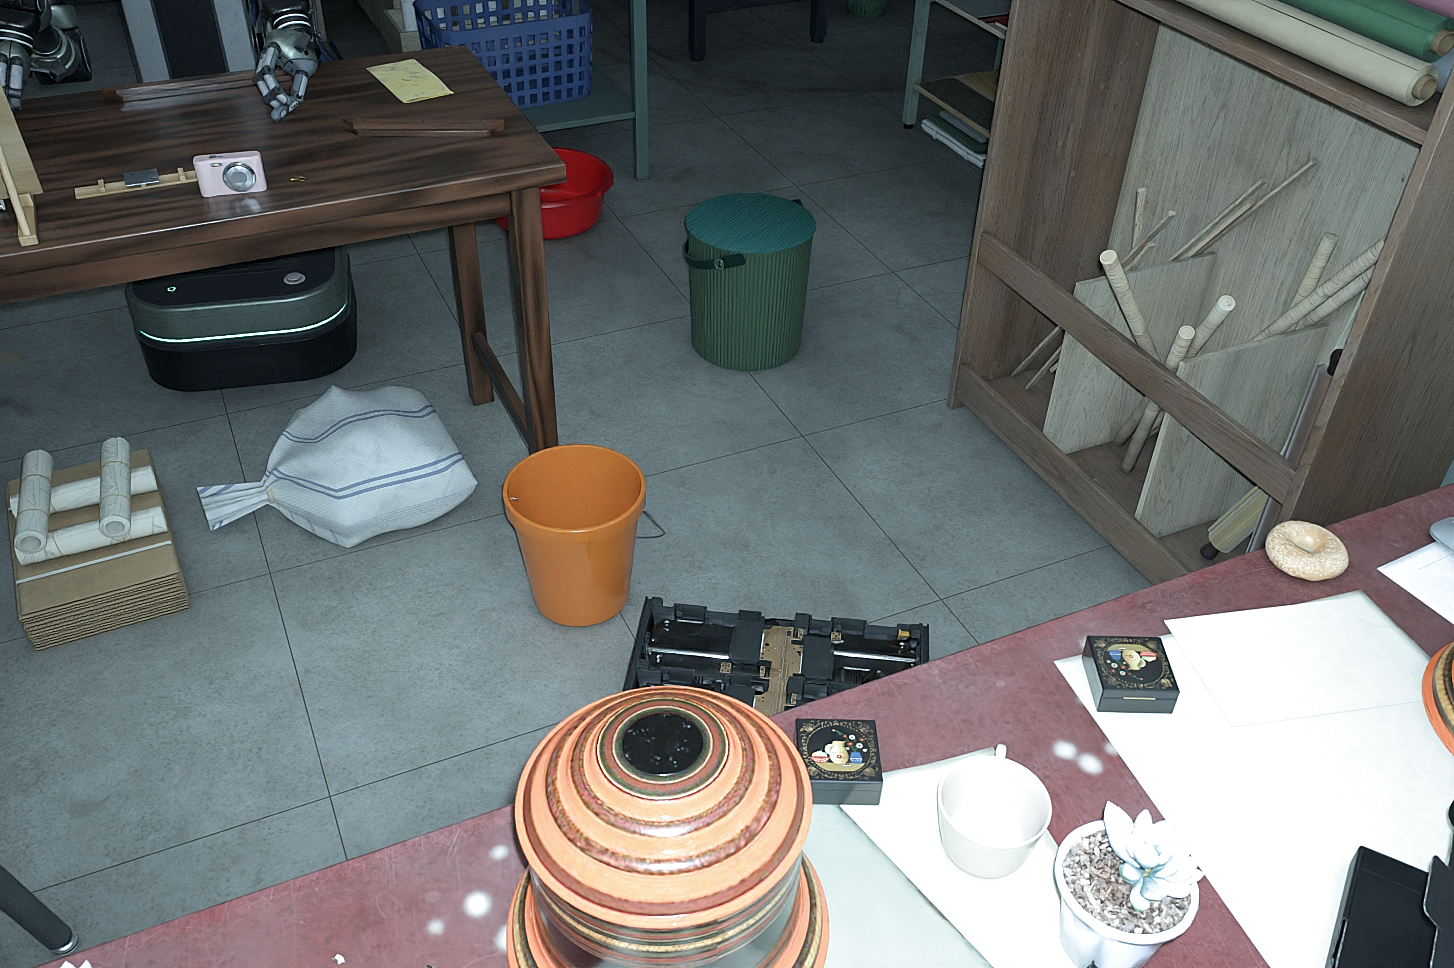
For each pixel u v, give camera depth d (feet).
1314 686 4.160
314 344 9.683
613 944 2.899
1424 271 6.156
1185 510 8.461
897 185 13.156
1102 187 9.267
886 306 11.207
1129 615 4.403
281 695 7.465
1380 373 6.520
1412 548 4.729
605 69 15.496
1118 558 8.639
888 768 3.848
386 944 3.341
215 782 6.960
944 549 8.661
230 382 9.686
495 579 8.300
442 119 7.272
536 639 7.883
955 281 11.596
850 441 9.609
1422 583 4.576
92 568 7.834
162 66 9.108
